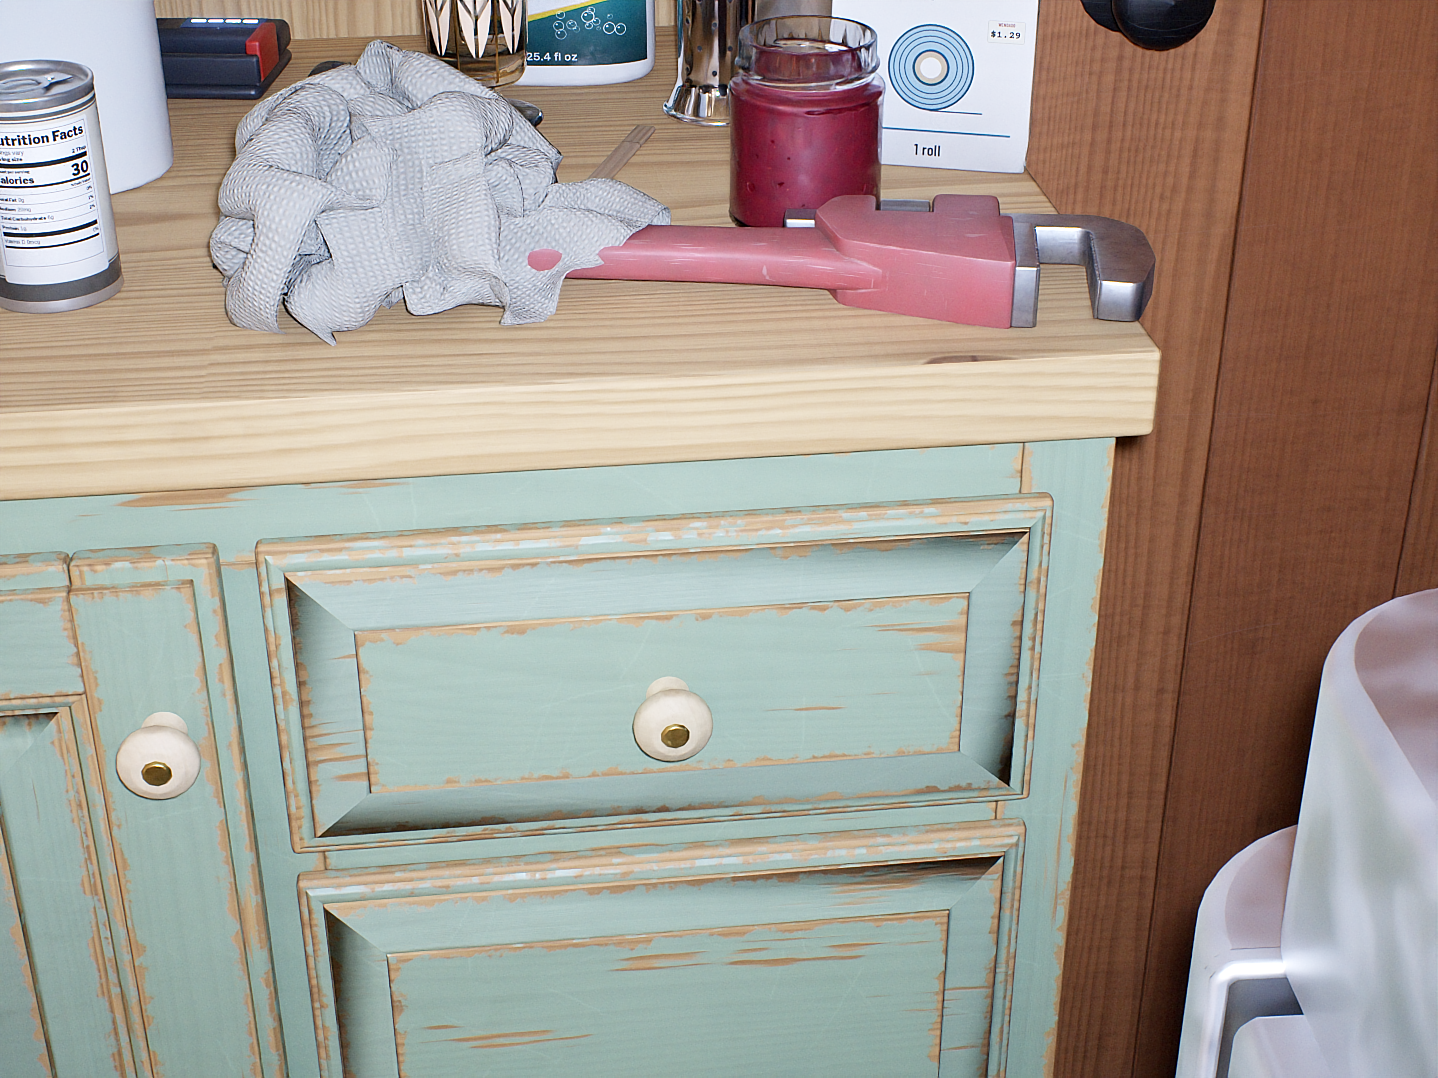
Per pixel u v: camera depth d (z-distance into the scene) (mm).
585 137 1048
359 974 918
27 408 781
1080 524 870
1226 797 1411
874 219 863
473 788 875
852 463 844
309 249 828
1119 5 1078
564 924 917
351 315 826
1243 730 1385
